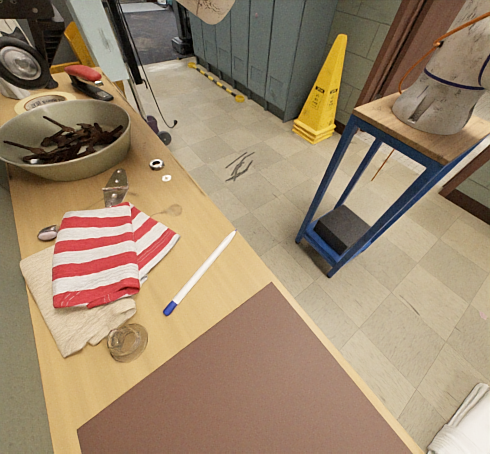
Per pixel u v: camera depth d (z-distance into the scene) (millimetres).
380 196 1601
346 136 706
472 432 782
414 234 1407
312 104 1807
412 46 1572
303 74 1865
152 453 178
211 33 2346
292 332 238
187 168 1661
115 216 296
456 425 821
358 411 201
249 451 182
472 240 1405
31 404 183
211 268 281
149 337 230
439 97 538
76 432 184
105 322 226
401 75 1786
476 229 1464
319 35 1688
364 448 187
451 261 1300
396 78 1762
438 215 1520
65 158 354
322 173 1719
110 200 335
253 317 245
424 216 1507
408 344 1014
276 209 1465
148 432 185
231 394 203
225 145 1867
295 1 1470
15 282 243
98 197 341
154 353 222
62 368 210
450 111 543
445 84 518
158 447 180
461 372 959
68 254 244
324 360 224
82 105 427
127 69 1406
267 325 241
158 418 190
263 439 186
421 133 580
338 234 1066
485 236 1432
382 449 187
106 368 212
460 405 889
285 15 1574
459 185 1526
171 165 396
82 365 212
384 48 1497
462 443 765
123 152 386
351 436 191
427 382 930
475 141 572
